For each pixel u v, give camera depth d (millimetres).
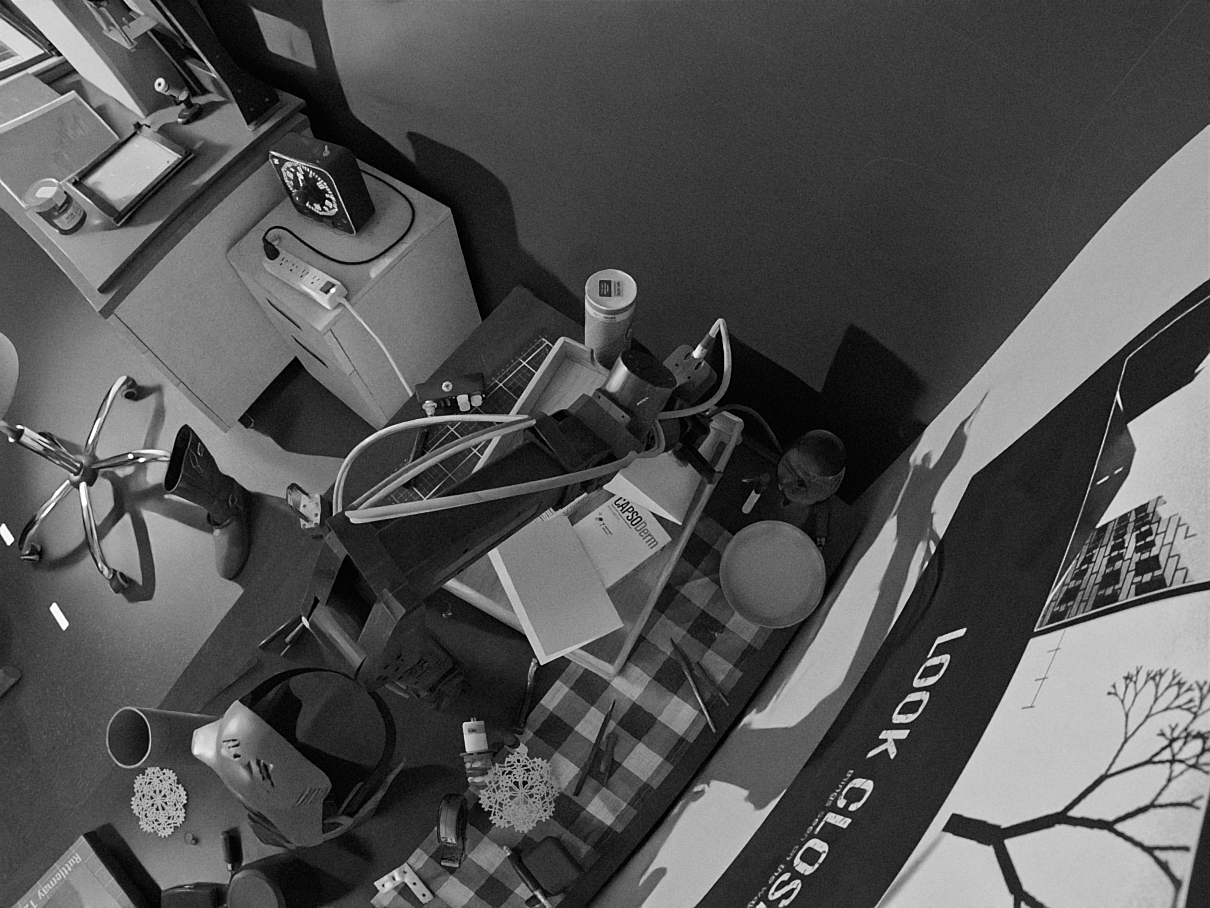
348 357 1350
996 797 198
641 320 1279
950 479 613
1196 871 118
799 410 1164
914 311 792
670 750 813
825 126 656
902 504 782
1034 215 553
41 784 1414
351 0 946
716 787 677
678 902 463
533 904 724
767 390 1183
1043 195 528
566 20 747
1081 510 276
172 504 1727
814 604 858
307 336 1361
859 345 921
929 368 852
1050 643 234
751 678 846
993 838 182
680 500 824
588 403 641
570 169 1028
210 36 1033
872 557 758
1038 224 557
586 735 822
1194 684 143
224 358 1534
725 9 600
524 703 825
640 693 842
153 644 1572
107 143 1296
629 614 809
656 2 644
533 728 826
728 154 791
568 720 830
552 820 781
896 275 766
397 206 1333
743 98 697
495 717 832
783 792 456
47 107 1306
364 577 450
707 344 672
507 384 1005
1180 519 188
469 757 777
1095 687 183
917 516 661
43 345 1971
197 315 1369
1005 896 157
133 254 1137
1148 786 137
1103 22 392
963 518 483
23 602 1607
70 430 1830
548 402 913
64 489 1601
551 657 744
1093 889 133
